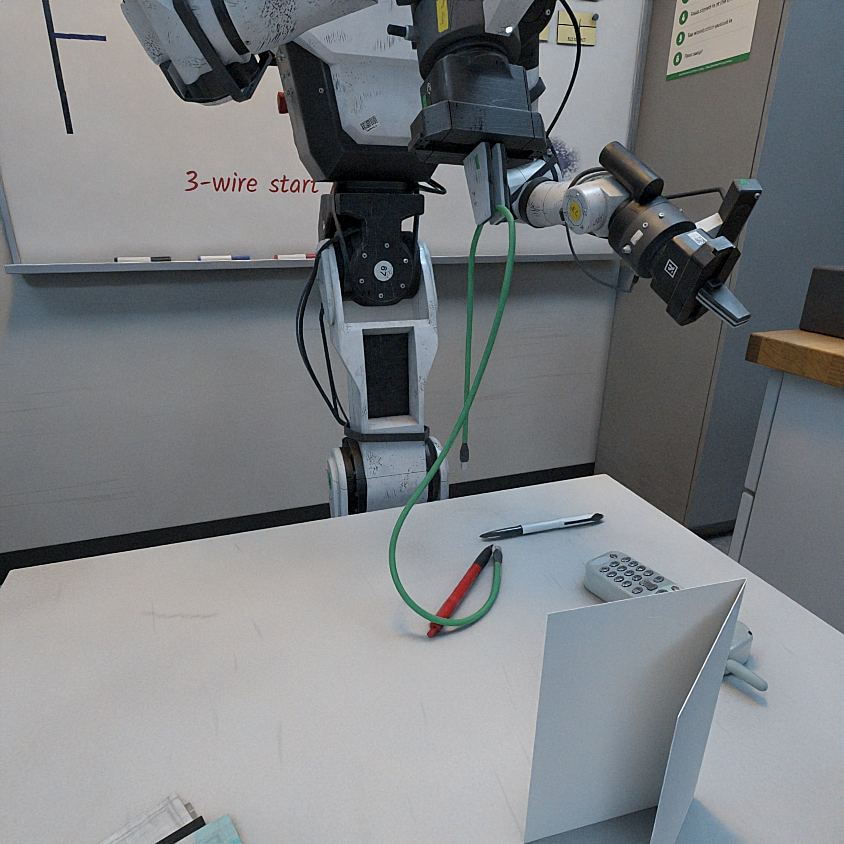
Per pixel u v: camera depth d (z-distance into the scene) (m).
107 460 1.670
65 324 1.520
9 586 0.501
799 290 1.670
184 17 0.505
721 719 0.376
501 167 0.479
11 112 1.331
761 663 0.423
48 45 1.313
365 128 0.772
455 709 0.382
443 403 1.975
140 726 0.367
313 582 0.510
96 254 1.480
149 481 1.731
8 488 1.607
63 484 1.652
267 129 1.514
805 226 1.597
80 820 0.311
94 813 0.315
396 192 0.859
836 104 1.496
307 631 0.451
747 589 0.506
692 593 0.270
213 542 0.569
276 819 0.313
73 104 1.363
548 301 1.979
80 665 0.416
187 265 1.487
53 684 0.399
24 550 1.674
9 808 0.317
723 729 0.369
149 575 0.517
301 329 0.952
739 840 0.304
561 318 2.019
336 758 0.347
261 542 0.569
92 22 1.325
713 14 1.554
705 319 1.691
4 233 1.412
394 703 0.386
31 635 0.444
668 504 1.920
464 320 1.898
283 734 0.363
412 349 0.911
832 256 1.668
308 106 0.773
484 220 0.485
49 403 1.570
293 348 1.742
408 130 0.790
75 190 1.420
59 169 1.396
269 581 0.510
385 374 0.934
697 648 0.284
